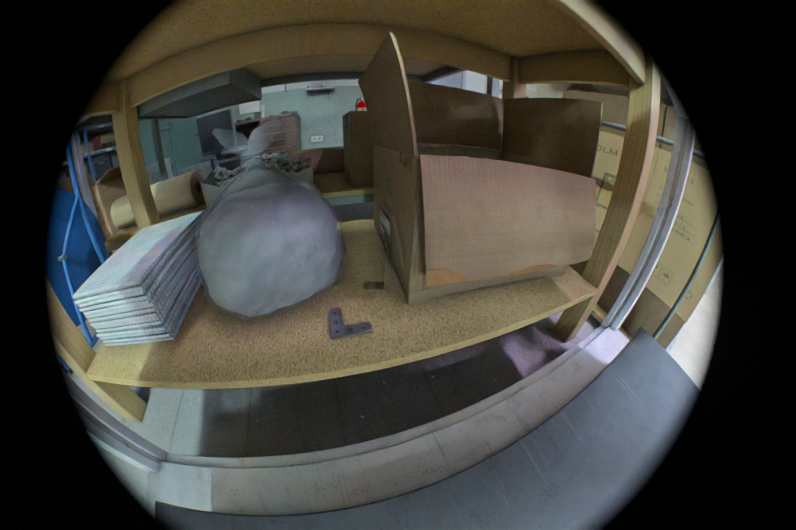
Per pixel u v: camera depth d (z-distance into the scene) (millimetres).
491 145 591
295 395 430
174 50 245
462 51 454
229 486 163
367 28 383
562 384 282
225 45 311
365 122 705
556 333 547
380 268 482
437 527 99
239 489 164
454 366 498
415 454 226
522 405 267
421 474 204
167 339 283
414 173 280
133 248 312
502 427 244
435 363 508
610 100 410
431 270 296
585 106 288
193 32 217
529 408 261
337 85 2542
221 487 158
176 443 274
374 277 455
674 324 296
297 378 271
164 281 292
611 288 521
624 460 96
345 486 191
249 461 206
